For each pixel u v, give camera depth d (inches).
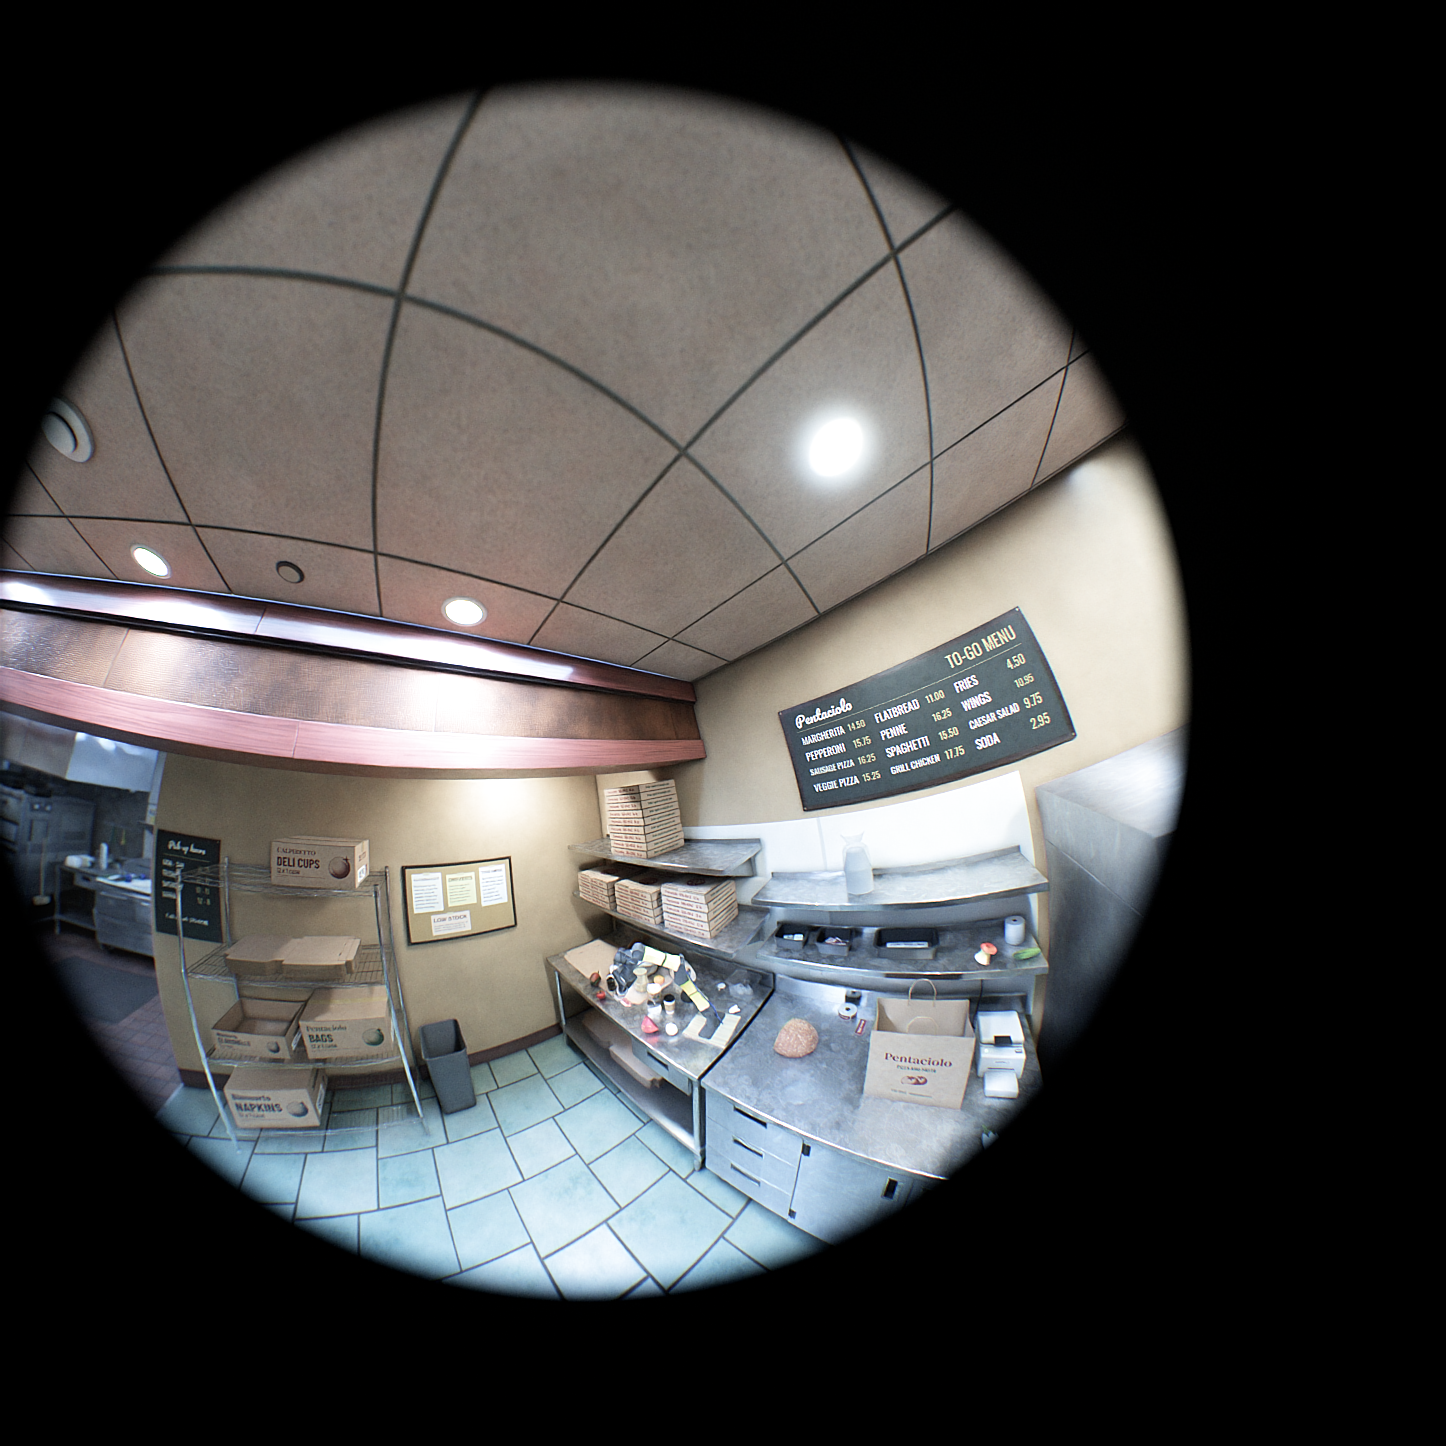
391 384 10.59
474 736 36.73
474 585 31.24
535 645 46.29
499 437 16.31
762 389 12.67
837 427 13.78
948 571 23.29
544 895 76.46
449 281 5.88
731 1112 12.92
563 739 44.69
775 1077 14.84
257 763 27.22
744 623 45.74
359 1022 25.62
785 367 10.66
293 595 24.86
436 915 57.55
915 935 17.85
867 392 10.11
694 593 37.14
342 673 29.53
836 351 8.26
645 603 38.60
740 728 58.58
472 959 56.68
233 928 25.56
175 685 14.53
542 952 67.32
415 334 8.20
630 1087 29.17
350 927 44.26
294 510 15.96
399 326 7.41
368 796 61.30
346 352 7.50
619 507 23.76
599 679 53.04
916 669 28.70
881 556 28.15
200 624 17.25
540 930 70.50
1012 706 14.74
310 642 26.76
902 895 19.93
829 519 23.75
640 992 44.54
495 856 74.18
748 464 19.06
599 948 67.63
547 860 82.18
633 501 23.20
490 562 28.36
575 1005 62.61
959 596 22.12
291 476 13.21
